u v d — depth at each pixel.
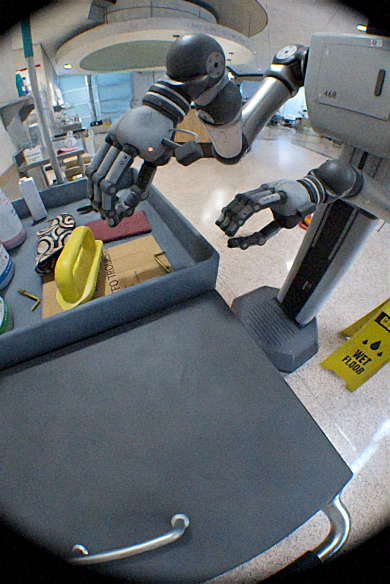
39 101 0.385
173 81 0.191
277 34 3.372
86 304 0.237
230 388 0.220
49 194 0.520
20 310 0.296
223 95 0.230
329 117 0.380
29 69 0.309
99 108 6.799
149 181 0.281
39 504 0.114
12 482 0.122
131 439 0.179
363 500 0.552
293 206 0.306
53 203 0.544
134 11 1.857
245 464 0.163
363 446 0.755
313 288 0.859
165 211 0.440
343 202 0.599
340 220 0.635
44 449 0.157
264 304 1.121
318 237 0.749
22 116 1.185
